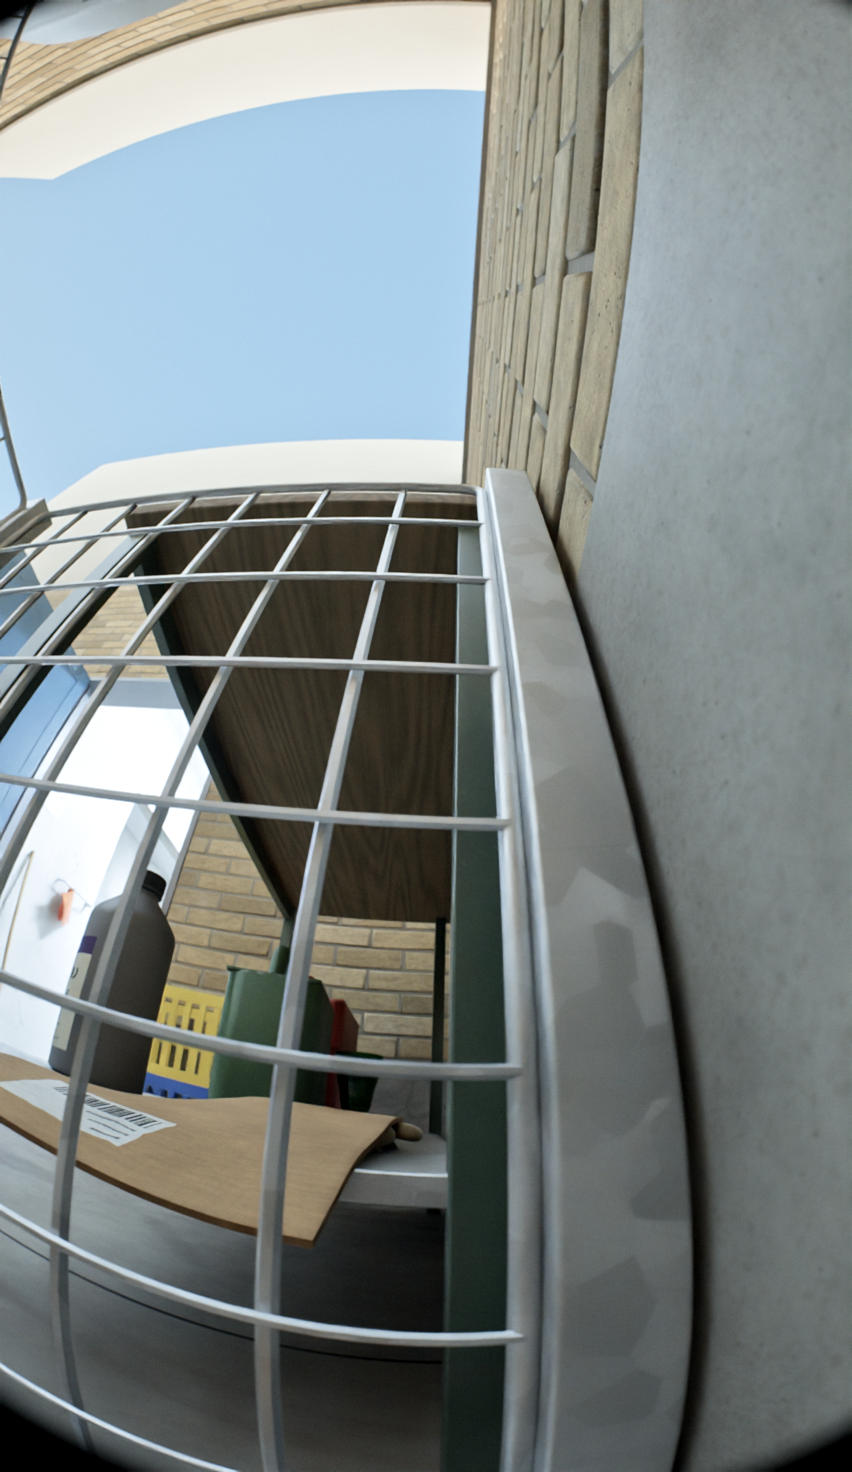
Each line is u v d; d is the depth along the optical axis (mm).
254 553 617
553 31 122
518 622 201
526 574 231
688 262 91
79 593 458
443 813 1009
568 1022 96
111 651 2653
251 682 774
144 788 3386
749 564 89
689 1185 67
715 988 89
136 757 3275
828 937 60
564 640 194
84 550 286
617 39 66
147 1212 416
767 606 84
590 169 147
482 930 240
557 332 265
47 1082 153
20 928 1913
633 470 152
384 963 1547
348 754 889
